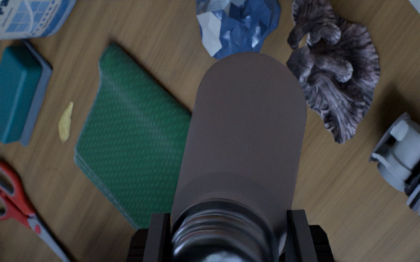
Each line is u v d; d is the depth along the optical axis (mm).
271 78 235
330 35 393
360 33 434
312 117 475
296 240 181
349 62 424
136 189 596
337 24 443
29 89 643
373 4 432
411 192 397
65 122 644
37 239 715
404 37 423
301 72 377
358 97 410
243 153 196
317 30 378
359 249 469
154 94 551
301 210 196
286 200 199
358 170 459
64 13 607
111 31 589
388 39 430
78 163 645
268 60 245
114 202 620
